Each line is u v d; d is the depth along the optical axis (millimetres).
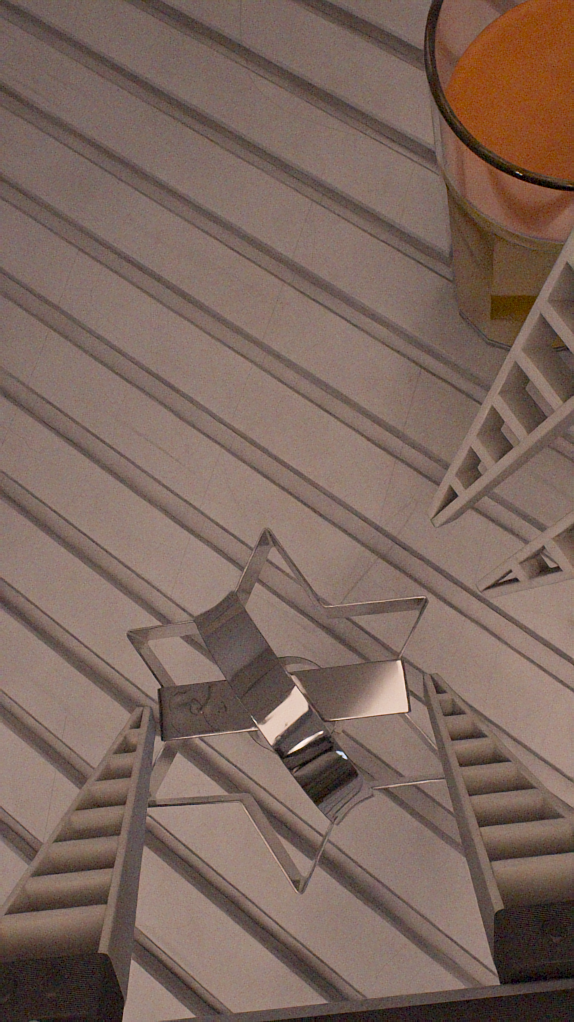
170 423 379
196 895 346
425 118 380
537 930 162
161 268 392
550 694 334
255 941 339
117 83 425
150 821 366
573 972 158
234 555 377
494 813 195
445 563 349
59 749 378
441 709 224
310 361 372
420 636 346
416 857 333
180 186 397
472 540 348
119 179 403
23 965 168
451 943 337
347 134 386
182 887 347
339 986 342
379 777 352
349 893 335
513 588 175
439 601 347
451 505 181
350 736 345
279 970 336
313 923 336
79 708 366
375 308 371
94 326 393
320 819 342
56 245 403
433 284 368
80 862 198
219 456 373
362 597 352
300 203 385
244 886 343
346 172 383
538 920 164
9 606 386
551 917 164
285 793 346
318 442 366
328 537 359
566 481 345
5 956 181
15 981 166
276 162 397
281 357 376
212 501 370
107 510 378
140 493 378
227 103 399
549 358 167
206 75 403
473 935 325
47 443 388
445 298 366
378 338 381
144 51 411
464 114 255
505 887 179
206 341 382
